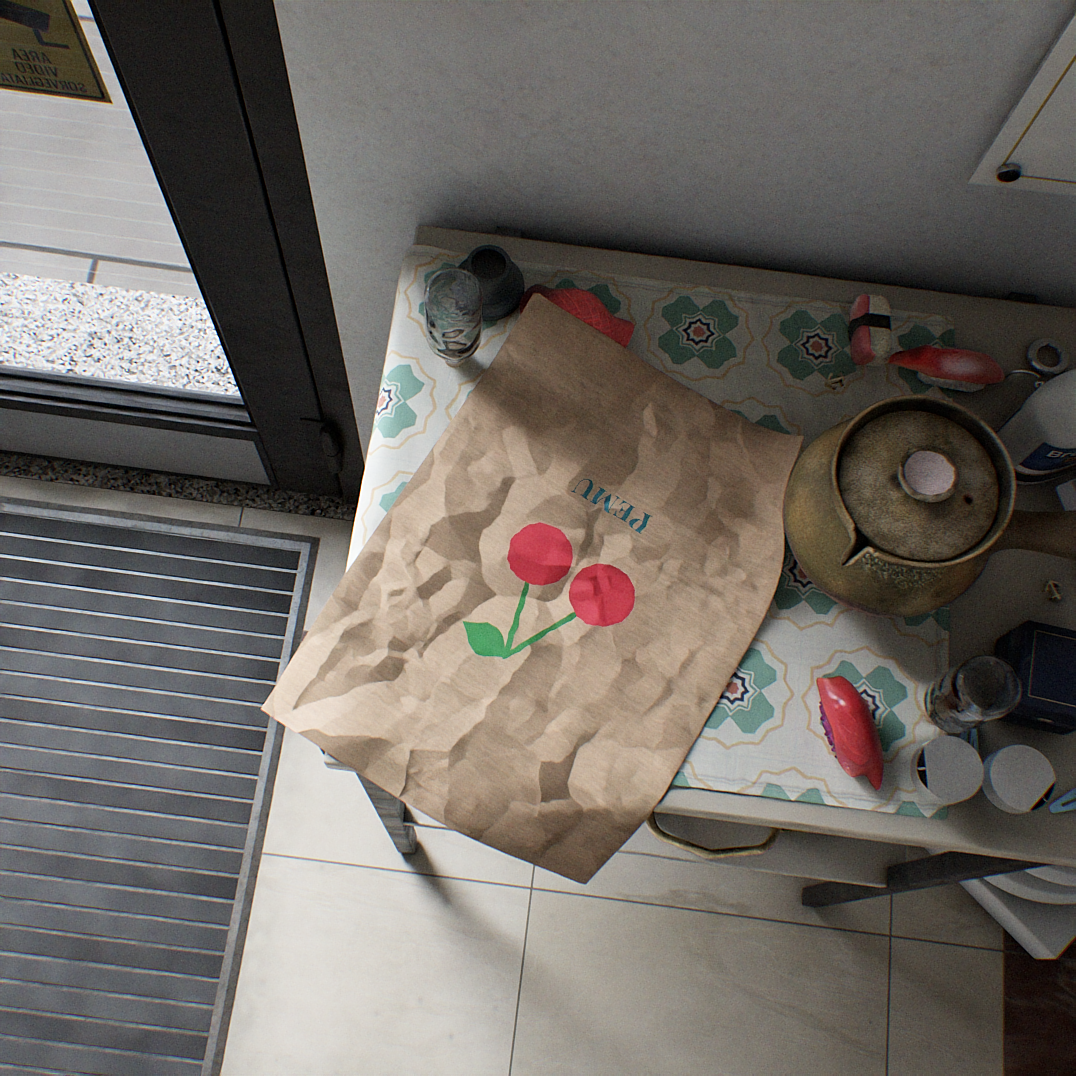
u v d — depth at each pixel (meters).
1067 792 0.876
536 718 0.876
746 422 0.951
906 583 0.826
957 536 0.809
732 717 0.883
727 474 0.940
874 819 0.865
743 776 0.870
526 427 0.946
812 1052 1.565
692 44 0.806
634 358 0.958
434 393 0.952
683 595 0.908
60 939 1.570
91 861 1.601
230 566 1.730
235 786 1.637
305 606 1.720
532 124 0.900
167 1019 1.546
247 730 1.660
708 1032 1.568
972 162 0.881
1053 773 0.843
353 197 1.015
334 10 0.818
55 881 1.592
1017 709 0.855
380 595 0.899
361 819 1.634
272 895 1.600
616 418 0.951
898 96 0.828
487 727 0.873
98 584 1.715
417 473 0.930
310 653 0.890
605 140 0.907
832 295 0.993
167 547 1.735
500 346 0.968
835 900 1.492
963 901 1.629
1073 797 0.872
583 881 0.895
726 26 0.788
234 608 1.714
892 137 0.866
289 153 1.008
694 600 0.907
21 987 1.551
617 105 0.870
